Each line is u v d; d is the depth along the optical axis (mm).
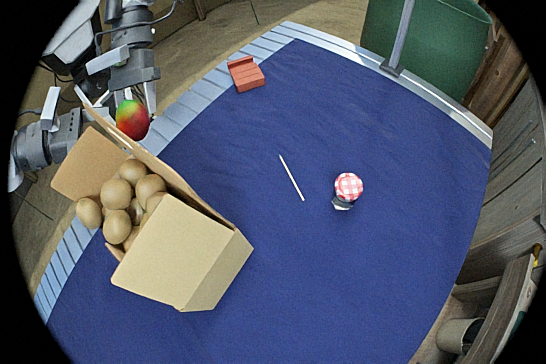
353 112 523
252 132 512
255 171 473
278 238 419
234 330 355
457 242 389
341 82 565
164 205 201
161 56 2018
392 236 407
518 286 295
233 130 517
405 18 428
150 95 384
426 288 362
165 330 353
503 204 543
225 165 482
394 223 417
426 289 361
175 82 1800
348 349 332
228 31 2096
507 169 603
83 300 366
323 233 418
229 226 312
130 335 343
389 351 321
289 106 537
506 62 659
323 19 2121
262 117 527
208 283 294
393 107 528
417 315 343
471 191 430
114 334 341
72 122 301
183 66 1888
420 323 336
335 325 352
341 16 2161
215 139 510
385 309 355
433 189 438
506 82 736
